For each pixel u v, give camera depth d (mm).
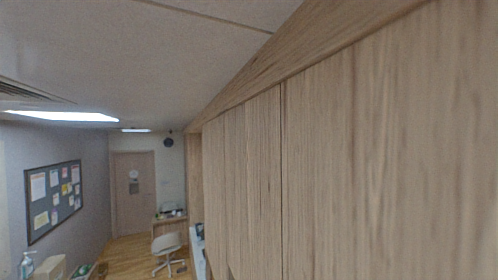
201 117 1354
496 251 121
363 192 207
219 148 877
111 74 567
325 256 263
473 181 130
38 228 1976
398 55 171
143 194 4554
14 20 308
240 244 620
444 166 144
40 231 2003
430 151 152
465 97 133
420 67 156
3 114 1338
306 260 302
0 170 1576
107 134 4116
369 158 199
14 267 1691
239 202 618
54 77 585
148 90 757
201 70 547
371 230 199
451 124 140
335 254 246
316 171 275
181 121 2081
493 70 121
